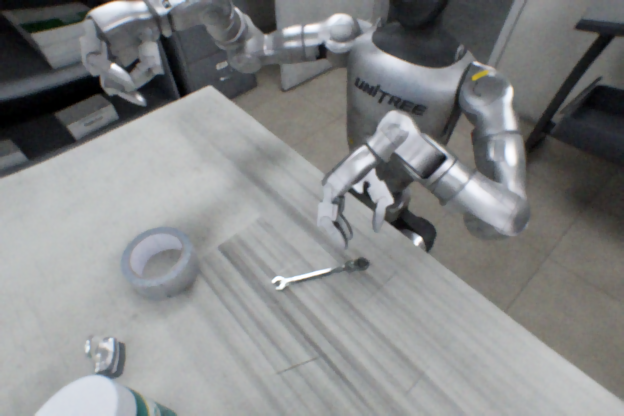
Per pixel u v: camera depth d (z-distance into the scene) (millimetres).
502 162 491
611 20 1324
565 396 467
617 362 1349
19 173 715
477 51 2738
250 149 757
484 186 466
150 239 567
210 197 674
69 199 673
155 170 719
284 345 504
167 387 471
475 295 550
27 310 540
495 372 481
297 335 513
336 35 620
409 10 523
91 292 555
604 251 1630
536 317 1437
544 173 1933
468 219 509
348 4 2341
